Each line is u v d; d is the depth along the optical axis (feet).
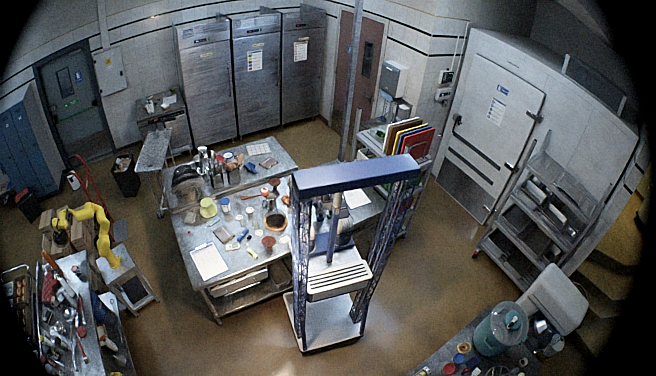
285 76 14.633
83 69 11.008
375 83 12.710
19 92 8.216
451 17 9.085
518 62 8.521
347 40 13.286
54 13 7.894
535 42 11.842
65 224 5.384
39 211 10.377
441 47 9.760
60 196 11.687
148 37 12.024
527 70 8.308
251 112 14.908
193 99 12.769
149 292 8.470
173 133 13.198
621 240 8.583
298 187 4.043
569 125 7.439
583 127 6.918
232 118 14.528
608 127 5.946
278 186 9.358
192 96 12.652
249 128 15.430
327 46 14.847
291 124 17.280
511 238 9.053
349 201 9.030
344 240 6.957
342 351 8.153
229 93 13.604
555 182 7.340
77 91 11.430
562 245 7.081
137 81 13.081
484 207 11.755
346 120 9.316
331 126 17.118
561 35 10.871
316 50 14.559
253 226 8.130
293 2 14.967
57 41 8.897
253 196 8.931
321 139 16.308
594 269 8.177
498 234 10.818
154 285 9.194
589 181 7.138
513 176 10.316
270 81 14.375
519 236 9.114
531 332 6.532
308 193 4.106
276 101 15.288
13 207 10.418
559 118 7.747
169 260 10.078
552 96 7.738
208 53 11.809
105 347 6.376
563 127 7.695
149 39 12.122
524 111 8.811
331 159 15.066
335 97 15.814
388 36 10.983
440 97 11.220
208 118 13.796
